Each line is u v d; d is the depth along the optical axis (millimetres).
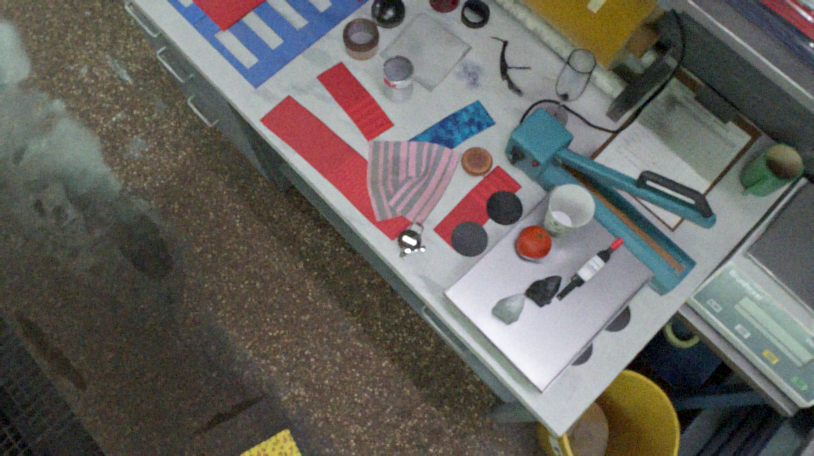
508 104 1319
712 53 1267
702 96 1315
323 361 2023
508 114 1312
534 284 1097
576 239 1161
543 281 1028
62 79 2349
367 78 1339
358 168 1274
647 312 1182
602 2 1152
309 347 2037
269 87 1334
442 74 1334
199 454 1936
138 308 2078
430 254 1219
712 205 1248
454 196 1256
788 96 1194
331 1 1390
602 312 1119
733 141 1288
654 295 1192
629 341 1166
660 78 1333
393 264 1213
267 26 1381
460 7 1395
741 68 1236
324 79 1337
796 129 1234
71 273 2116
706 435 1742
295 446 1940
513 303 1019
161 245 2145
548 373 1086
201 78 1623
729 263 1219
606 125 1303
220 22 1371
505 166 1275
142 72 2356
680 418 1964
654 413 1622
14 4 2458
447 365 2018
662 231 1232
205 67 1350
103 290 2097
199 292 2094
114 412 1975
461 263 1213
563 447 1567
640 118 1304
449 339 1257
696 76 1346
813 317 1180
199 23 1374
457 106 1318
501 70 1331
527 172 1249
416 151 1284
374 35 1315
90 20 2431
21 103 2319
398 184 1256
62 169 2235
